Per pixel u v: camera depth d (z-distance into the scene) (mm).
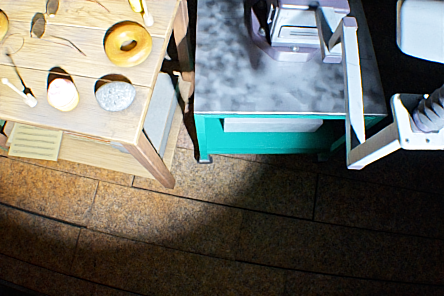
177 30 949
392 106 298
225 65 828
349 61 496
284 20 688
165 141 1158
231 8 891
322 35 616
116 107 589
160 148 1069
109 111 607
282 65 834
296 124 1095
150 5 693
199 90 803
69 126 595
